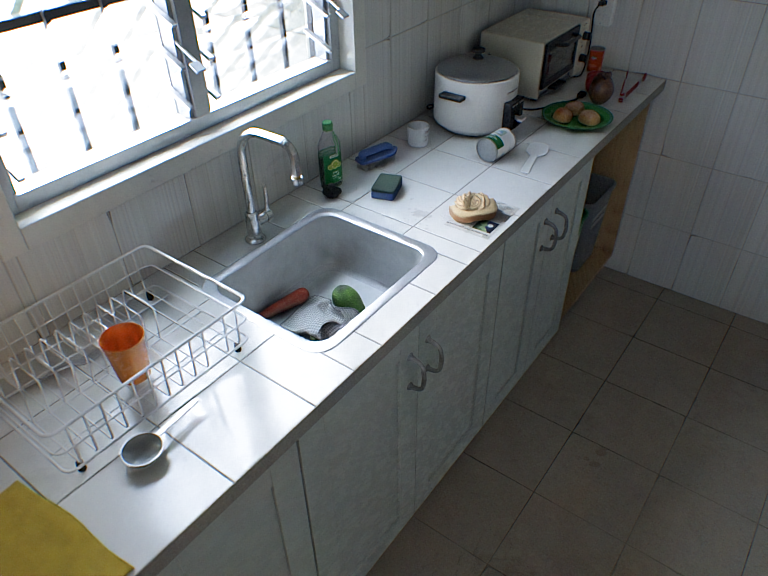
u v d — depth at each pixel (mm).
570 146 1974
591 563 1855
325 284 1720
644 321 2680
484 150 1889
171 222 1477
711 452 2154
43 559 934
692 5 2231
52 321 1319
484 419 2125
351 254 1715
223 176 1556
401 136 2049
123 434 1089
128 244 1402
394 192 1726
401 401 1502
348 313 1586
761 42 2163
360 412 1364
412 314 1360
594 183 2743
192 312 1376
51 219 1225
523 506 2004
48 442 1107
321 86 1717
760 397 2342
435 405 1720
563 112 2068
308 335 1563
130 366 1142
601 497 2025
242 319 1356
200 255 1544
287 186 1760
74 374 1145
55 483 1042
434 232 1607
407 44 1973
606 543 1903
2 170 1183
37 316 1287
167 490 1028
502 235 1607
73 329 1339
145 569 930
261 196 1690
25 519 987
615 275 2933
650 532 1928
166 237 1481
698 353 2526
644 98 2262
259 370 1236
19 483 1037
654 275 2855
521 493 2041
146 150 1407
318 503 1341
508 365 2151
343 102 1824
